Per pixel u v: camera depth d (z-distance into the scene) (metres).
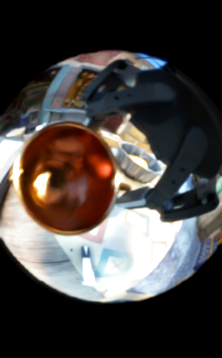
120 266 0.134
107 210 0.073
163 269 0.552
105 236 0.193
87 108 0.056
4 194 0.086
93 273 0.100
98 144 0.083
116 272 0.116
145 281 0.391
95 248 0.159
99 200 0.089
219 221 0.634
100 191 0.096
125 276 0.108
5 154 0.088
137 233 0.230
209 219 1.192
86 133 0.073
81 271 0.095
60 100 1.392
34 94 1.217
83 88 2.460
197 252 0.733
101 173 0.099
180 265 0.541
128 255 0.166
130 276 0.108
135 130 0.627
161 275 0.447
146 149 0.690
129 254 0.169
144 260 0.159
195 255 0.659
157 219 0.300
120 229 0.224
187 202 0.050
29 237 0.092
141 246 0.197
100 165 0.098
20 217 0.108
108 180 0.091
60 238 0.141
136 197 0.078
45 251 0.094
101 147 0.084
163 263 0.658
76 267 0.099
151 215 0.305
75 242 0.151
